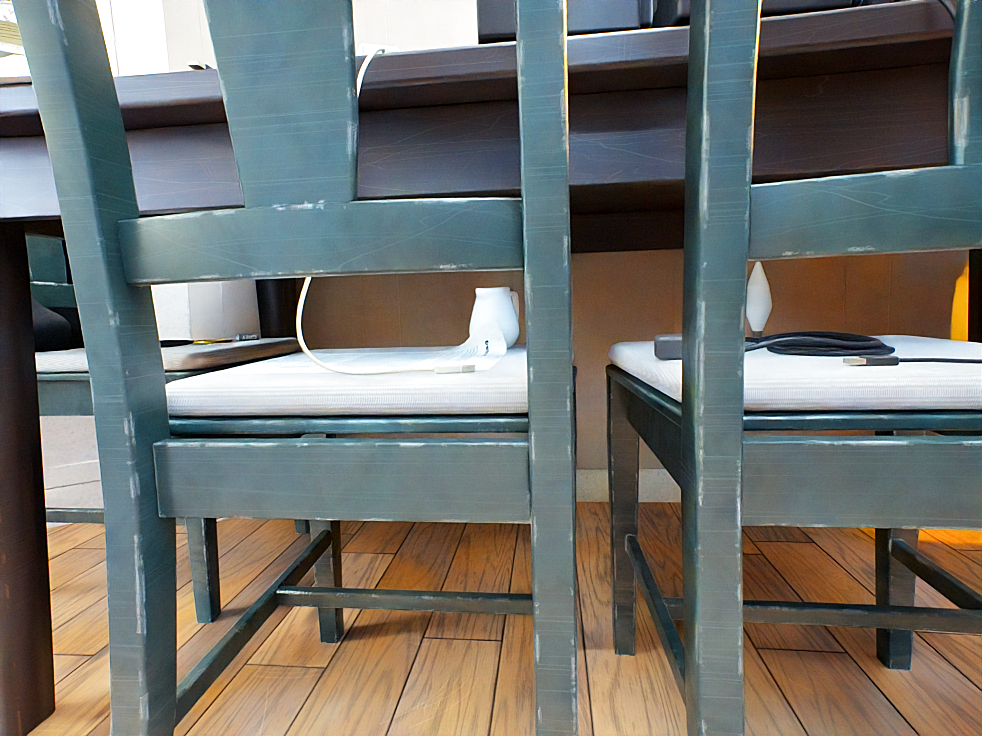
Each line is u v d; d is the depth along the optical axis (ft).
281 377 1.652
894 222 1.128
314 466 1.443
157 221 1.340
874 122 1.698
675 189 3.415
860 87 1.694
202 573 3.054
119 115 1.413
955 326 4.337
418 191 1.888
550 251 1.225
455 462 1.396
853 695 2.379
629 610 2.651
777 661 2.605
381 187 1.902
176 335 5.044
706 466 1.253
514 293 2.461
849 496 1.288
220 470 1.477
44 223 2.523
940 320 4.346
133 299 1.443
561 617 1.314
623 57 1.593
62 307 3.792
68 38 1.274
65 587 3.573
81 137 1.306
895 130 1.694
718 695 1.275
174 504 1.504
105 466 1.439
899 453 1.266
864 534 3.941
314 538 2.807
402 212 1.243
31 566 2.326
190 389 1.593
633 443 2.557
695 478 1.268
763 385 1.395
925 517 1.273
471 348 2.309
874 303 4.391
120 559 1.452
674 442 1.660
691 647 1.333
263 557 3.898
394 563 3.746
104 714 2.424
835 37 1.523
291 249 1.271
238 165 1.264
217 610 3.134
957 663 2.575
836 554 3.651
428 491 1.412
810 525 1.305
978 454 1.246
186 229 1.318
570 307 1.249
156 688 1.499
